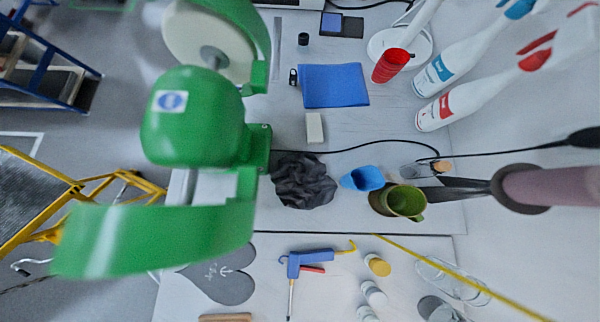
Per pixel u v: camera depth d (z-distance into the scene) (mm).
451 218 384
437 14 506
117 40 1562
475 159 378
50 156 1286
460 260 400
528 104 297
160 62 1518
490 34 296
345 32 503
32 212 605
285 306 368
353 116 439
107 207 123
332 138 423
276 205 380
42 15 1605
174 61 1525
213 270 375
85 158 1291
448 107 342
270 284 377
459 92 326
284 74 464
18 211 604
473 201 378
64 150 1301
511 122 319
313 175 372
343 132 428
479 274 359
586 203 178
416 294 381
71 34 1563
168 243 129
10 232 587
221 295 365
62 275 112
